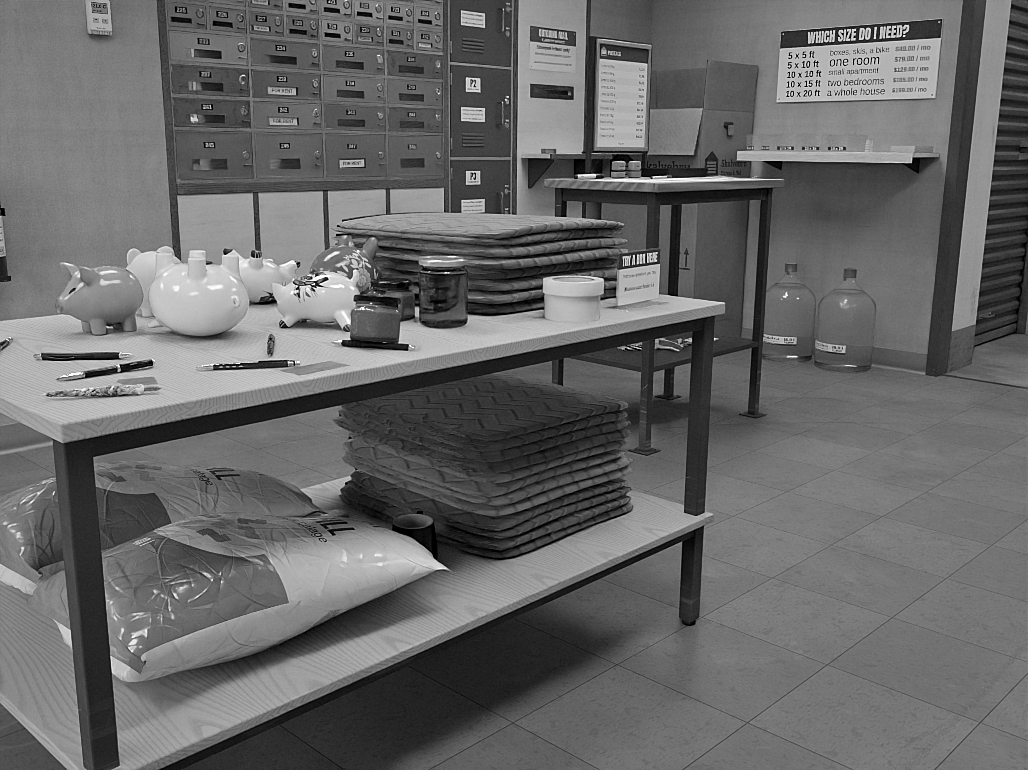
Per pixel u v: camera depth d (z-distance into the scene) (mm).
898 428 3873
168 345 1602
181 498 1792
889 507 3014
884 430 3843
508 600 1773
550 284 1846
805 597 2403
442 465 1986
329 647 1601
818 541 2747
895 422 3958
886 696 1970
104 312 1664
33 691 1465
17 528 1616
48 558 1596
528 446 1958
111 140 3551
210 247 3887
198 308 1596
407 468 2061
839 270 5026
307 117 4101
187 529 1510
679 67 5486
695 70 5405
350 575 1571
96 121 3503
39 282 3453
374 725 1856
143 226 3684
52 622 1676
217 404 1288
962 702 1951
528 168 5054
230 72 3830
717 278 5206
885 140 4768
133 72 3568
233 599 1444
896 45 4657
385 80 4345
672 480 3242
